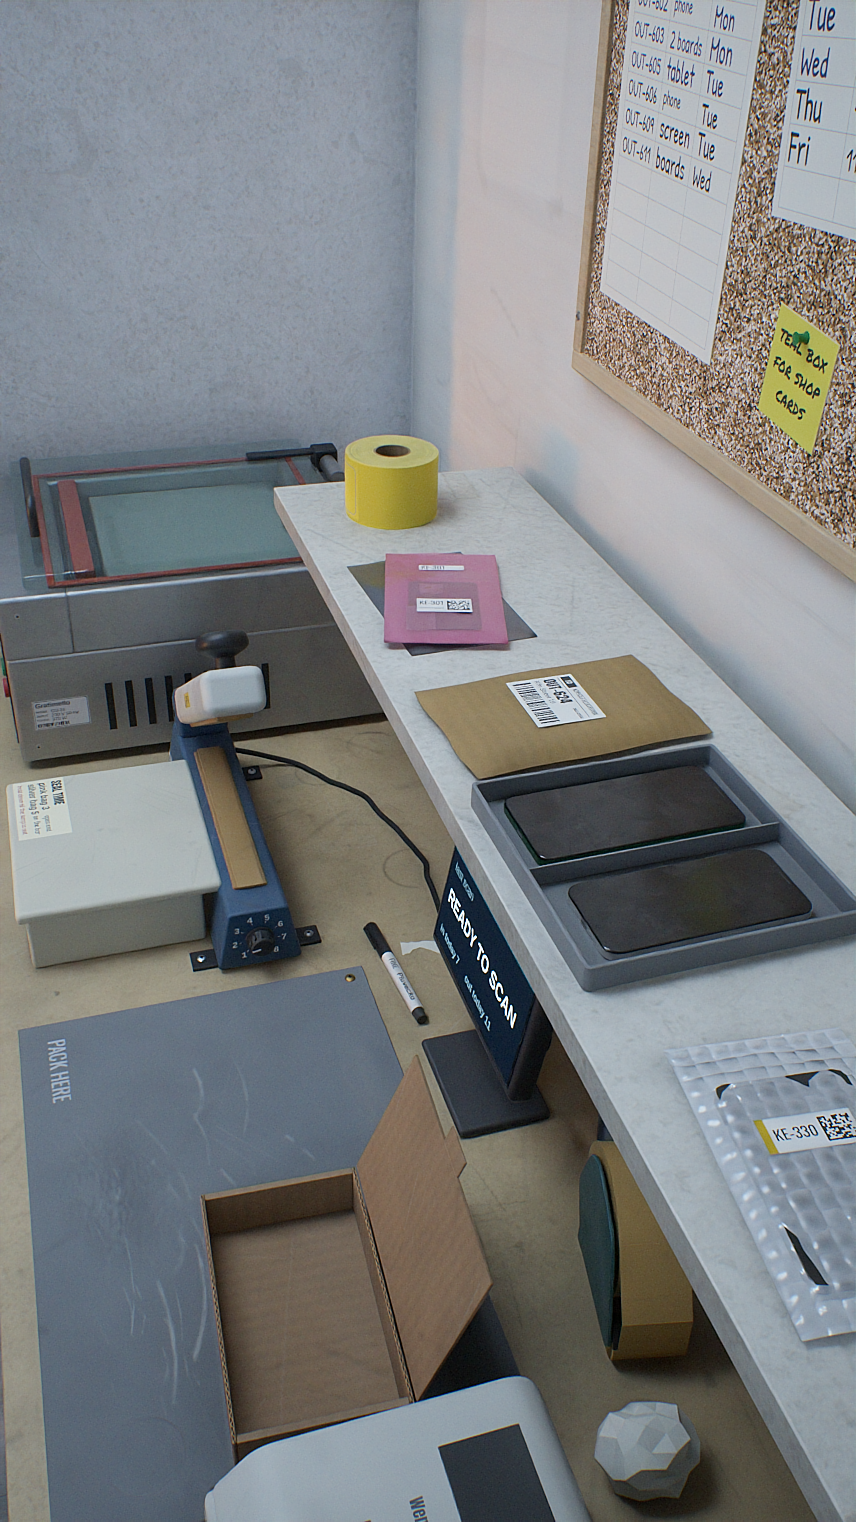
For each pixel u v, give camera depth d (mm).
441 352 1648
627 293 1111
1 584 1400
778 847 842
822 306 850
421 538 1243
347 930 1270
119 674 1454
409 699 992
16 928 1262
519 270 1362
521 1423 723
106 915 1204
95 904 1187
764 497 941
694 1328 923
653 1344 883
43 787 1336
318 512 1289
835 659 910
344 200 1635
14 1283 940
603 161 1121
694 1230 599
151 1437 846
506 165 1355
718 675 1075
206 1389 874
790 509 912
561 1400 876
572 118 1189
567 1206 1007
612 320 1148
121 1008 1174
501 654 1054
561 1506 686
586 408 1250
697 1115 656
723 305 967
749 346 941
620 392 1142
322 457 1672
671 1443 803
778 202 879
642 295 1086
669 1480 803
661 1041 699
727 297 960
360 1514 680
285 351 1714
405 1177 901
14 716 1460
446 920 1102
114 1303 925
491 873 816
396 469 1225
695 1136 645
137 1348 897
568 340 1268
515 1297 940
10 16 1431
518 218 1345
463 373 1579
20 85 1468
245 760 1516
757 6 870
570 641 1076
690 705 994
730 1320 564
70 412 1675
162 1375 881
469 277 1510
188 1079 1102
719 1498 824
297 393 1749
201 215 1596
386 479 1230
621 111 1075
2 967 1216
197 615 1443
